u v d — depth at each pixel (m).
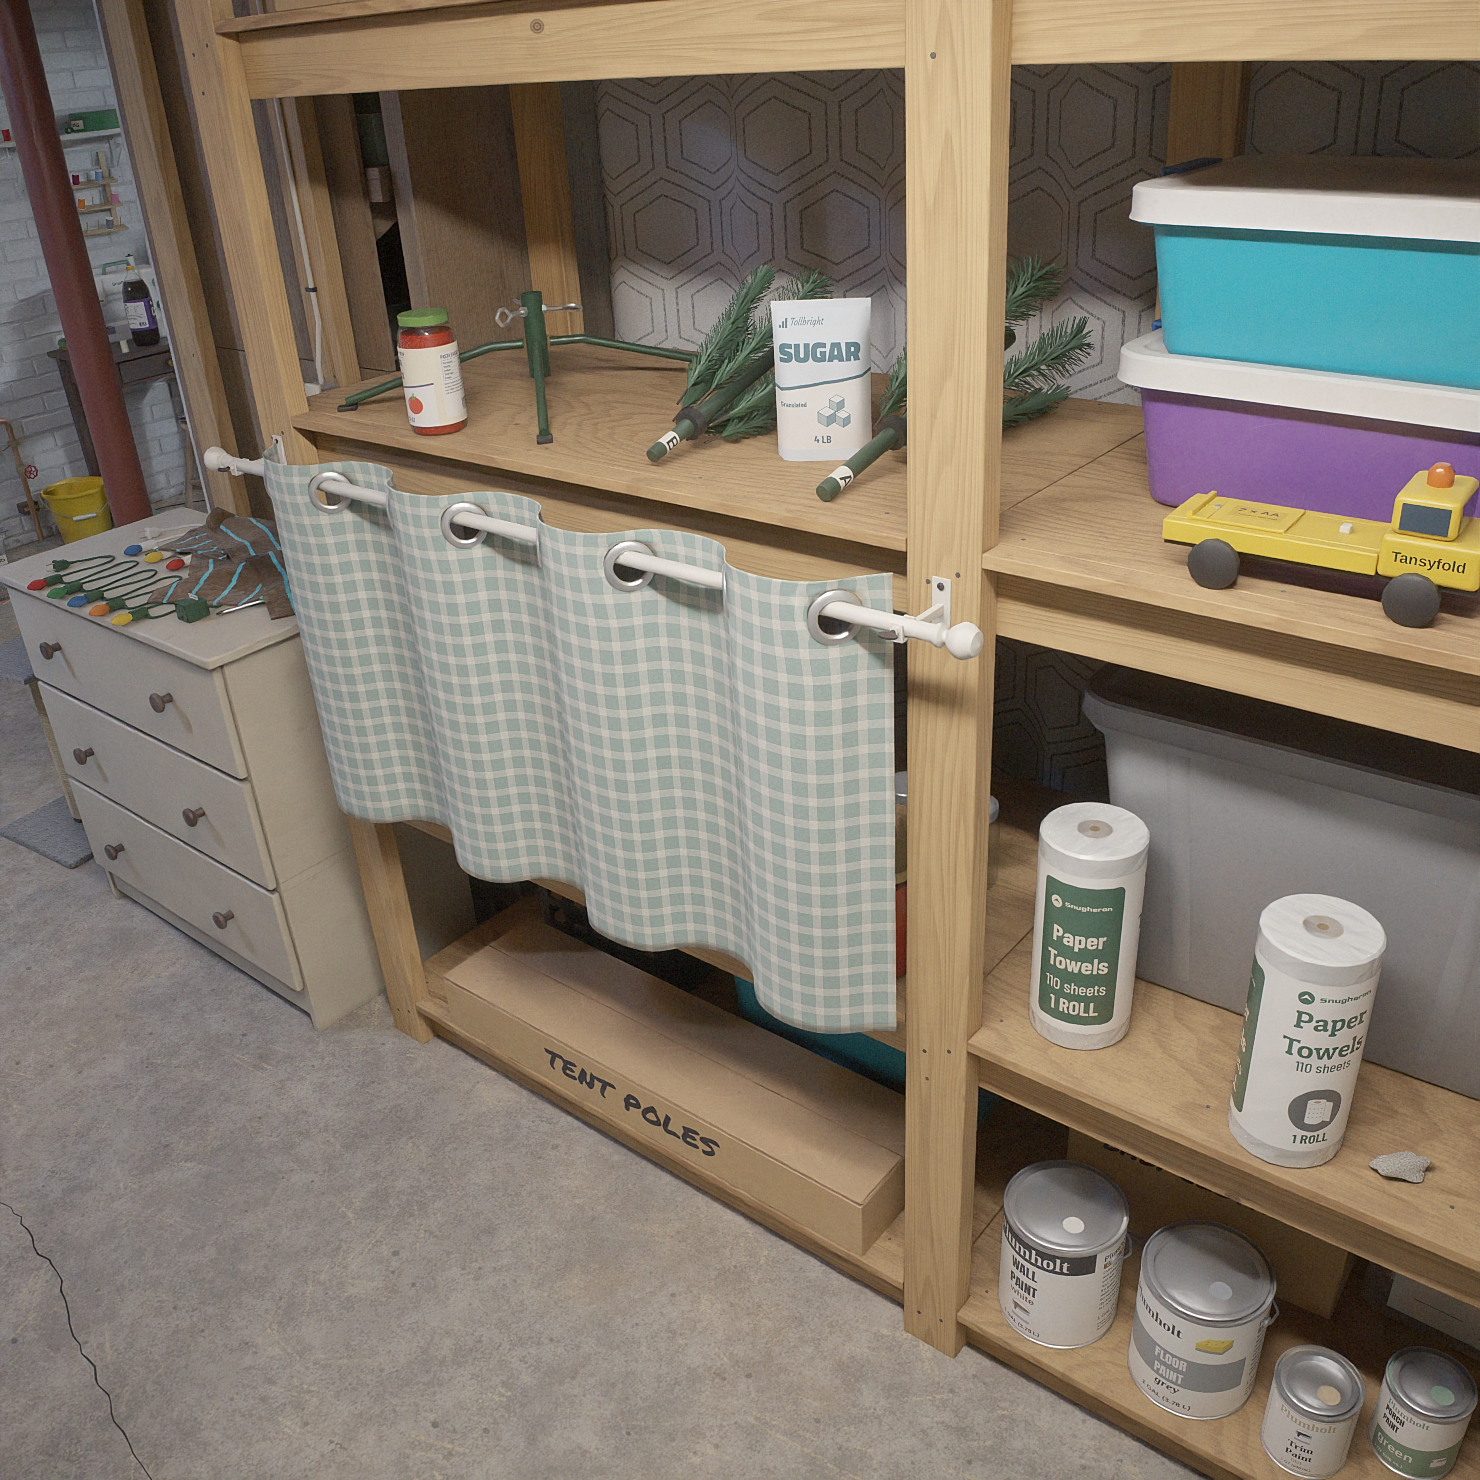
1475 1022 1.447
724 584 1.468
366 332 2.487
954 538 1.369
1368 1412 1.704
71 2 5.139
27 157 2.697
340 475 1.912
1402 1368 1.634
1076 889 1.520
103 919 3.072
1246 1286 1.680
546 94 2.265
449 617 1.812
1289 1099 1.395
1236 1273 1.699
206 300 2.788
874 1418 1.863
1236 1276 1.694
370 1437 1.874
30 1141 2.435
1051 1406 1.861
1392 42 0.980
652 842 1.760
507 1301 2.076
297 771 2.474
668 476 1.648
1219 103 1.600
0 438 5.386
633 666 1.641
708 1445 1.840
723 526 1.618
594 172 2.562
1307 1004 1.336
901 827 2.097
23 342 5.358
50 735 3.315
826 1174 1.986
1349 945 1.328
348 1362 1.988
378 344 2.479
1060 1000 1.602
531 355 2.049
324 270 2.383
